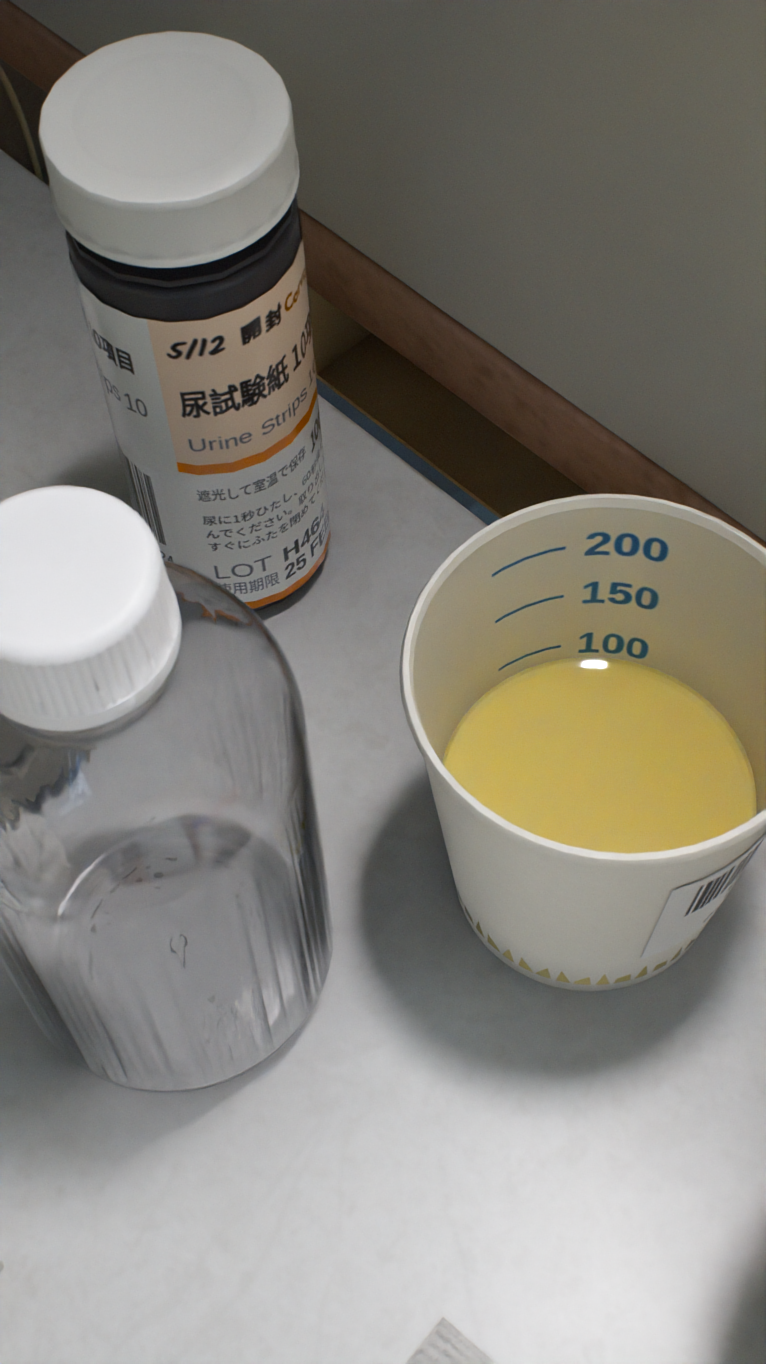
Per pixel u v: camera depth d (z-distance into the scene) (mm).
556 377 386
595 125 322
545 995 339
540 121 333
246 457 338
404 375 566
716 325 333
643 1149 323
